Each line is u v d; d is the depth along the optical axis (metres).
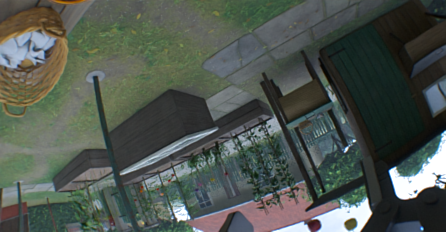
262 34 2.162
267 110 4.349
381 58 2.654
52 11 0.495
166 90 2.452
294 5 1.892
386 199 0.073
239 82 3.052
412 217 0.059
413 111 2.385
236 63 2.523
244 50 2.325
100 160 3.137
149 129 2.511
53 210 5.975
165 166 5.191
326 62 2.996
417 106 2.370
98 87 1.643
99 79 1.736
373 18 2.696
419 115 2.333
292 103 2.857
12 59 0.532
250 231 0.148
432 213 0.051
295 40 2.537
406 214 0.062
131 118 2.652
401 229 0.062
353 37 2.845
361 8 2.313
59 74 0.640
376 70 2.677
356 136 3.535
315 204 2.559
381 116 2.601
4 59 0.472
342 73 2.879
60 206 6.631
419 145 2.123
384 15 2.650
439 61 2.225
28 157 2.271
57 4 0.534
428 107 2.278
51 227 5.740
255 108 4.004
